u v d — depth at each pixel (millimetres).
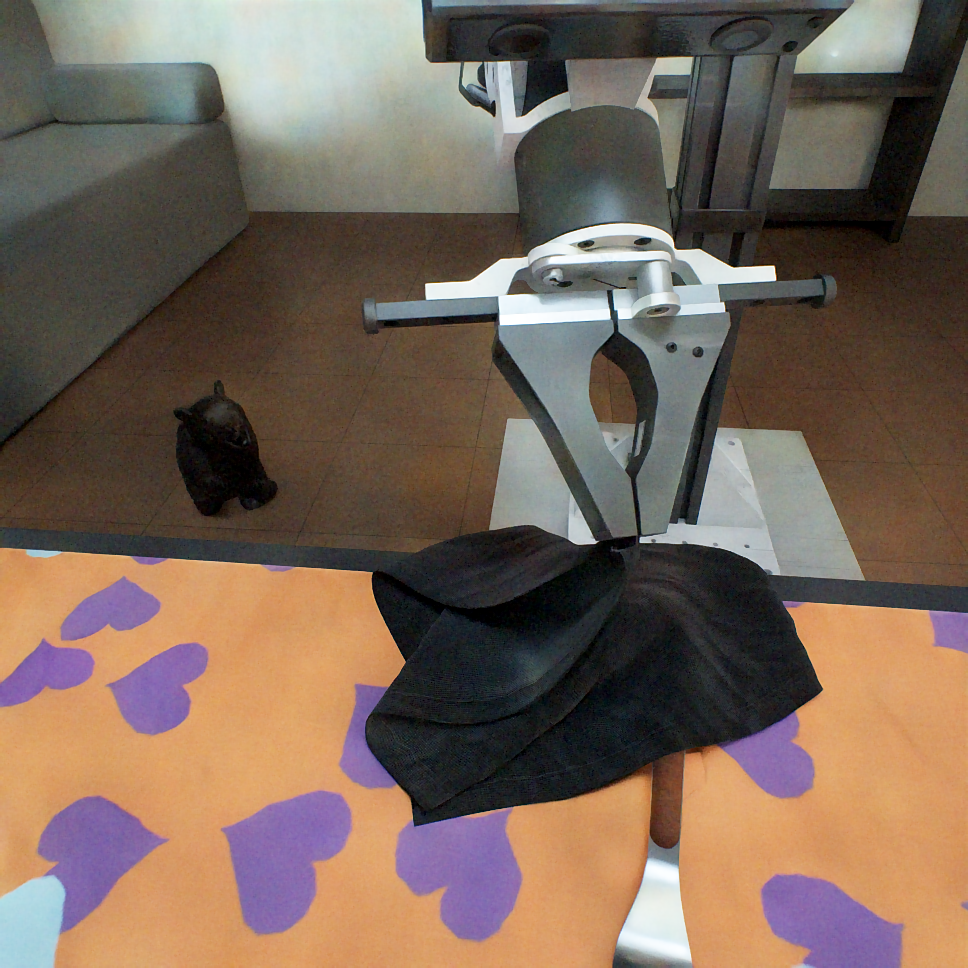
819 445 1660
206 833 259
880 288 2376
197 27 2796
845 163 2869
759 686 300
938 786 267
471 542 370
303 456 1672
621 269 250
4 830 262
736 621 325
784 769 274
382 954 227
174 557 378
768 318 2211
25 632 338
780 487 780
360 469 1626
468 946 227
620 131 245
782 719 291
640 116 250
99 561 376
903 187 2611
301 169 3091
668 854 237
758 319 2207
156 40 2838
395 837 257
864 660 314
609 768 268
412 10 2692
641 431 263
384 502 1528
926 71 2480
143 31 2823
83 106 2642
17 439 1758
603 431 877
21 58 2539
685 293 259
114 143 2448
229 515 1505
